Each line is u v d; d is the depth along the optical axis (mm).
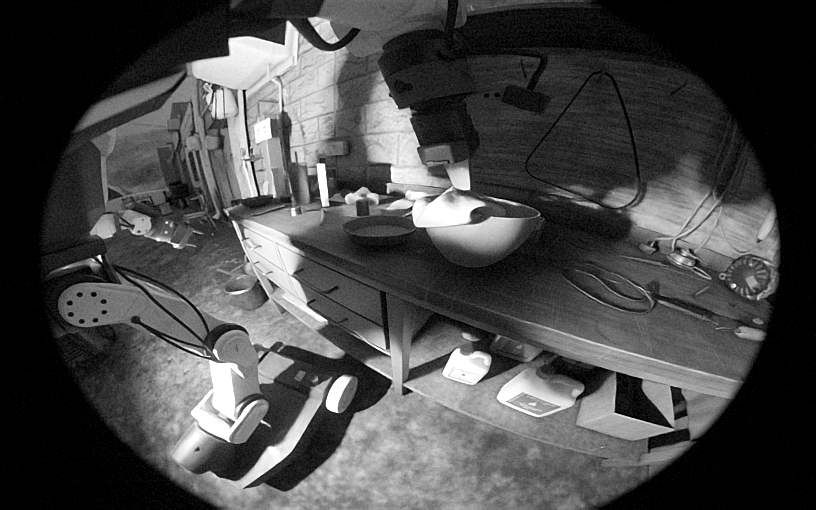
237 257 1932
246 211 699
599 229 539
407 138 768
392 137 801
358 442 553
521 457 461
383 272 318
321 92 838
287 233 466
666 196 360
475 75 465
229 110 1115
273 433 446
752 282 155
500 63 404
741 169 171
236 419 383
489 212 232
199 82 1706
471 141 192
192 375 684
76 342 365
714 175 225
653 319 196
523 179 595
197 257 1886
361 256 364
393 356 531
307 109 944
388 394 782
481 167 648
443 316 1005
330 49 72
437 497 339
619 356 164
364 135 872
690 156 264
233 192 3180
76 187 87
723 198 243
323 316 557
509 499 299
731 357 93
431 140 189
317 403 593
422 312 610
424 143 194
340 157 1027
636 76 232
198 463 206
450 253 307
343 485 371
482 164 640
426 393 617
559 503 234
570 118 413
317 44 57
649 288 267
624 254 409
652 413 319
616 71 254
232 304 1256
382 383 837
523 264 350
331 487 357
